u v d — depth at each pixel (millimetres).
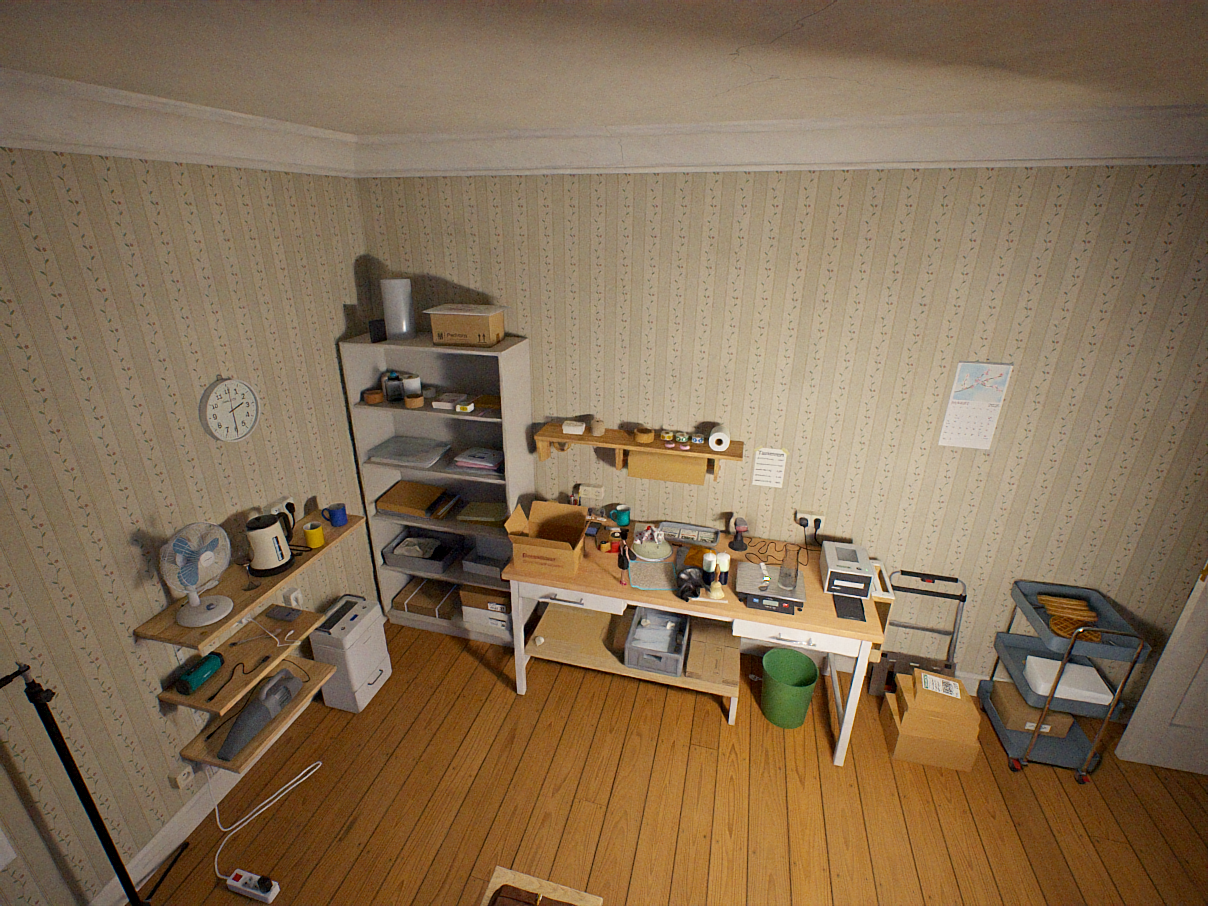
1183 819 2458
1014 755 2631
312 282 2760
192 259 2160
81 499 1875
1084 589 2680
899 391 2639
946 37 1189
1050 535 2693
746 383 2814
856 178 2382
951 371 2551
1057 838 2382
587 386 3044
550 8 1023
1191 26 1117
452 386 3234
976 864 2287
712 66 1426
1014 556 2773
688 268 2690
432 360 3207
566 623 3322
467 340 2799
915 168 2315
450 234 2940
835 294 2563
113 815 2086
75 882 1981
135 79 1574
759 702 3043
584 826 2427
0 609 1694
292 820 2449
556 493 3342
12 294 1645
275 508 2620
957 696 2609
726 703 3036
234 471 2440
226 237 2289
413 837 2383
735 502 3061
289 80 1584
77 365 1824
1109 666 2845
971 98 1819
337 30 1148
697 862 2293
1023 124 2090
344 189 2906
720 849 2340
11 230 1628
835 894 2186
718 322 2743
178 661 2273
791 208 2485
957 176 2288
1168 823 2442
